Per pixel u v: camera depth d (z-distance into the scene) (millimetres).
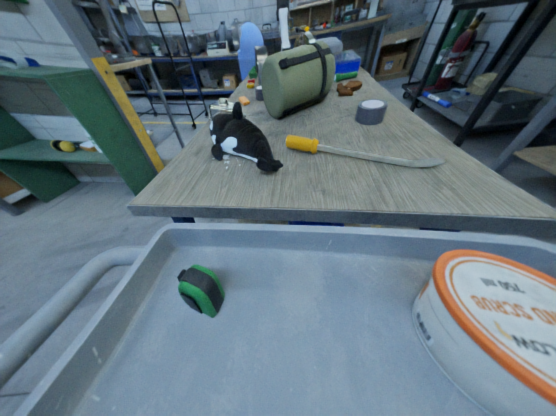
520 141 1505
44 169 1987
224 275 364
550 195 1476
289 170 565
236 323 305
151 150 1907
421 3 3487
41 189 1971
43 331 299
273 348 278
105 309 291
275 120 864
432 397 243
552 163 1415
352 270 346
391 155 563
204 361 278
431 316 248
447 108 2188
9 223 1839
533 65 2096
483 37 2540
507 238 310
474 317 209
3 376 276
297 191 492
